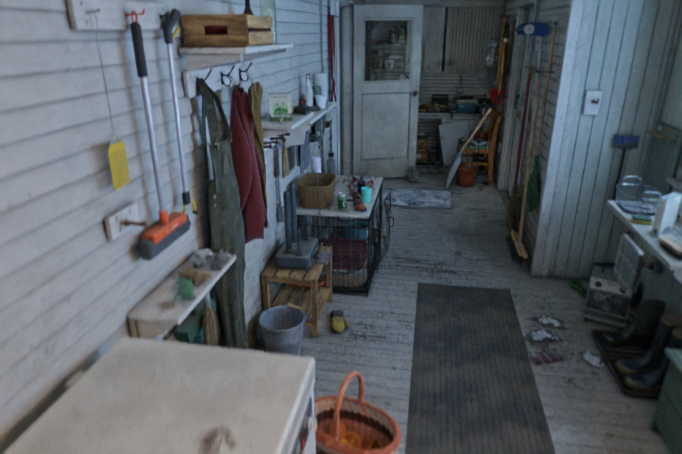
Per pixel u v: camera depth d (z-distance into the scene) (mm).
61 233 1348
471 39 6566
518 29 3892
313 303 3024
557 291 3632
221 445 1113
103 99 1492
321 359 2904
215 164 2073
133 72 1632
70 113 1356
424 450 2265
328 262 3404
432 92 7174
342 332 3161
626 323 3230
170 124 1888
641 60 3183
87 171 1435
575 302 3484
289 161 3530
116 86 1543
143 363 1390
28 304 1251
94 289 1502
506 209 5279
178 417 1194
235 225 2200
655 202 3063
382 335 3127
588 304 3364
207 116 2086
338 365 2851
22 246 1221
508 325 3217
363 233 4528
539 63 3921
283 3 3166
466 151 6153
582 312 3361
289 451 1193
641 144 3369
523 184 4468
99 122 1483
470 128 6882
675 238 2469
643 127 3327
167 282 1881
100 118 1477
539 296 3567
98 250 1514
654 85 3223
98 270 1510
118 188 1510
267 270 3066
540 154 3854
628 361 2753
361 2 6405
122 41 1571
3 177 1149
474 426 2398
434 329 3181
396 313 3368
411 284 3752
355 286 3676
